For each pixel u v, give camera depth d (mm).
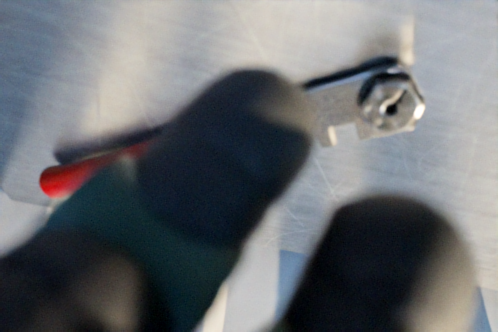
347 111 87
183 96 100
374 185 129
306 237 177
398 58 82
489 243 159
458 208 136
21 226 174
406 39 77
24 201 176
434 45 78
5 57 94
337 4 72
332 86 86
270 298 204
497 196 126
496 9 70
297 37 80
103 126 116
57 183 130
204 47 85
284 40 81
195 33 82
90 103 107
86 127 117
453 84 86
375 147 110
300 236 176
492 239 156
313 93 88
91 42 87
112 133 119
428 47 78
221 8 76
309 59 84
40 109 112
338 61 84
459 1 69
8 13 83
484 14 71
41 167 144
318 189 136
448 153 109
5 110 114
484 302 209
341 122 89
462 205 134
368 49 80
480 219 142
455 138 103
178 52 87
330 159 118
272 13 75
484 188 123
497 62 80
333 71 87
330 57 83
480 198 128
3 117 118
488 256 172
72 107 109
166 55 88
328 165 121
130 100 104
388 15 73
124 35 84
